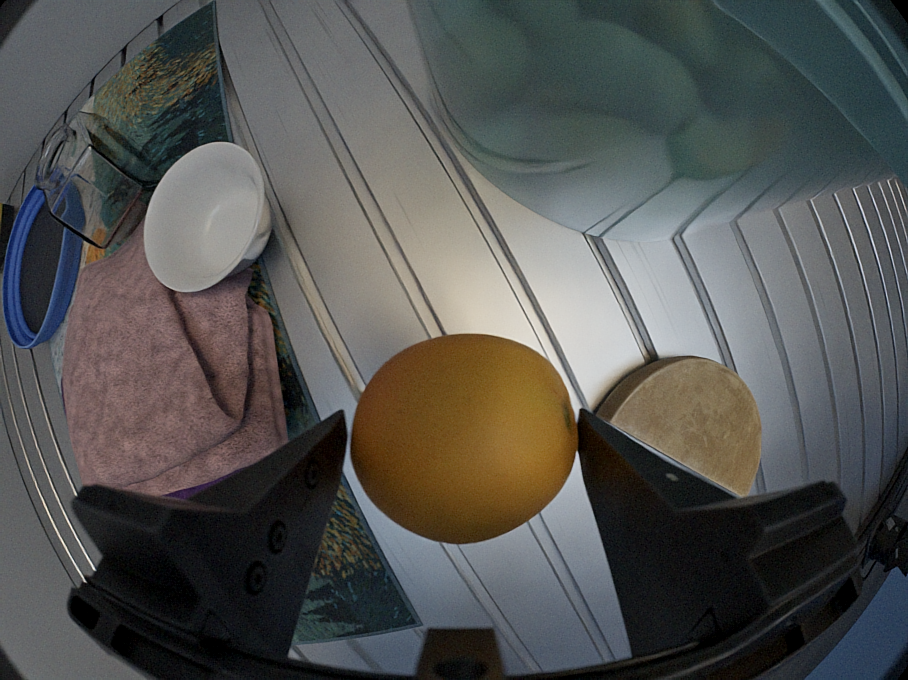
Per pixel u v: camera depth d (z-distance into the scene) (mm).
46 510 274
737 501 59
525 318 254
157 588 51
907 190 222
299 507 91
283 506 84
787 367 252
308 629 262
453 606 260
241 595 64
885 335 242
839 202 241
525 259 253
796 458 250
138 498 50
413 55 251
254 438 209
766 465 251
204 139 254
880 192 236
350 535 258
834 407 251
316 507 100
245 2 252
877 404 245
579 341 253
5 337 270
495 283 254
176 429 175
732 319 249
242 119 267
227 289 223
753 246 247
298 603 87
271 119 254
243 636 61
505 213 252
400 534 259
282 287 257
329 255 256
